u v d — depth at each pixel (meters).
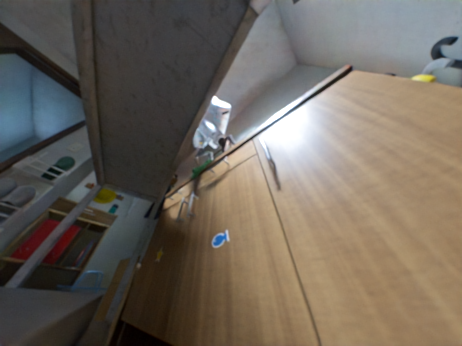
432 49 0.383
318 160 0.306
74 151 1.082
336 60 0.914
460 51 0.371
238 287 0.270
